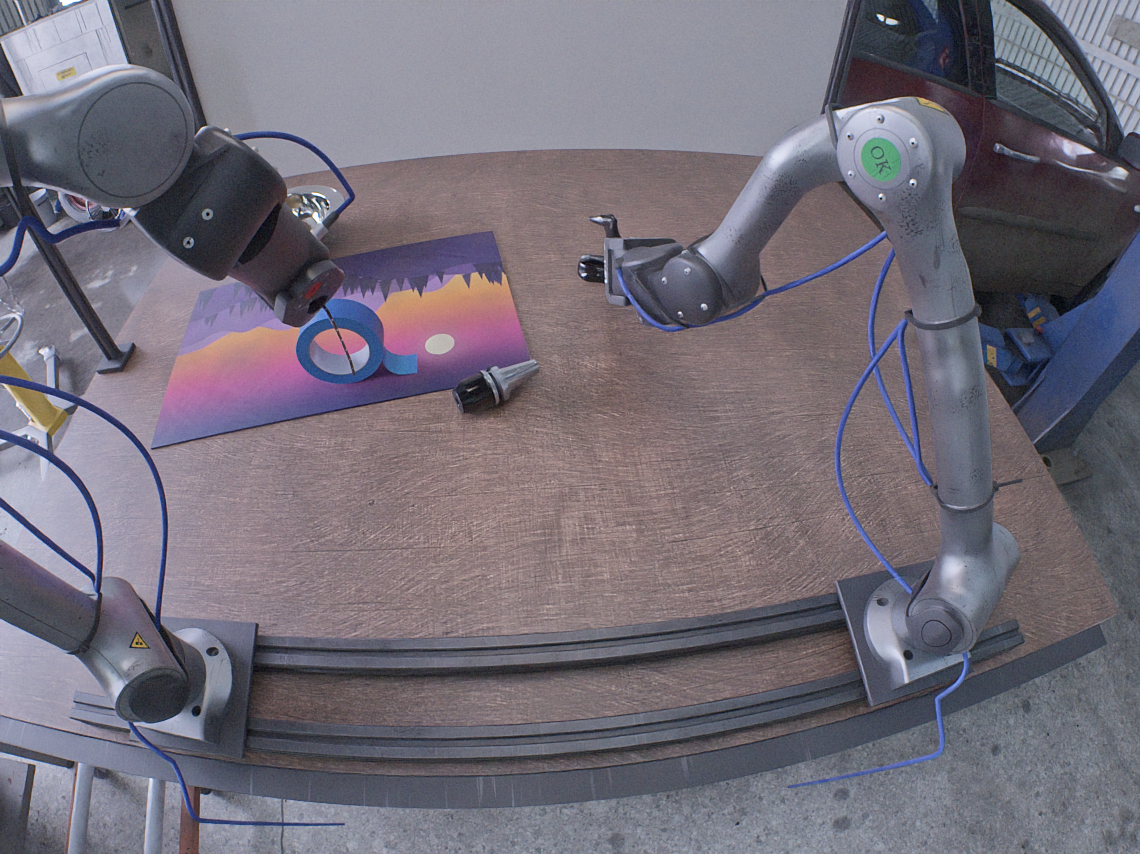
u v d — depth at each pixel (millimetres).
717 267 444
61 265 573
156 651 317
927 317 303
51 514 541
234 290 829
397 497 592
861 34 1400
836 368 738
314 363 653
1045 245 1610
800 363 741
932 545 558
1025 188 1403
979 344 297
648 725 425
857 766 1087
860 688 432
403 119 1060
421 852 971
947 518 354
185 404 666
